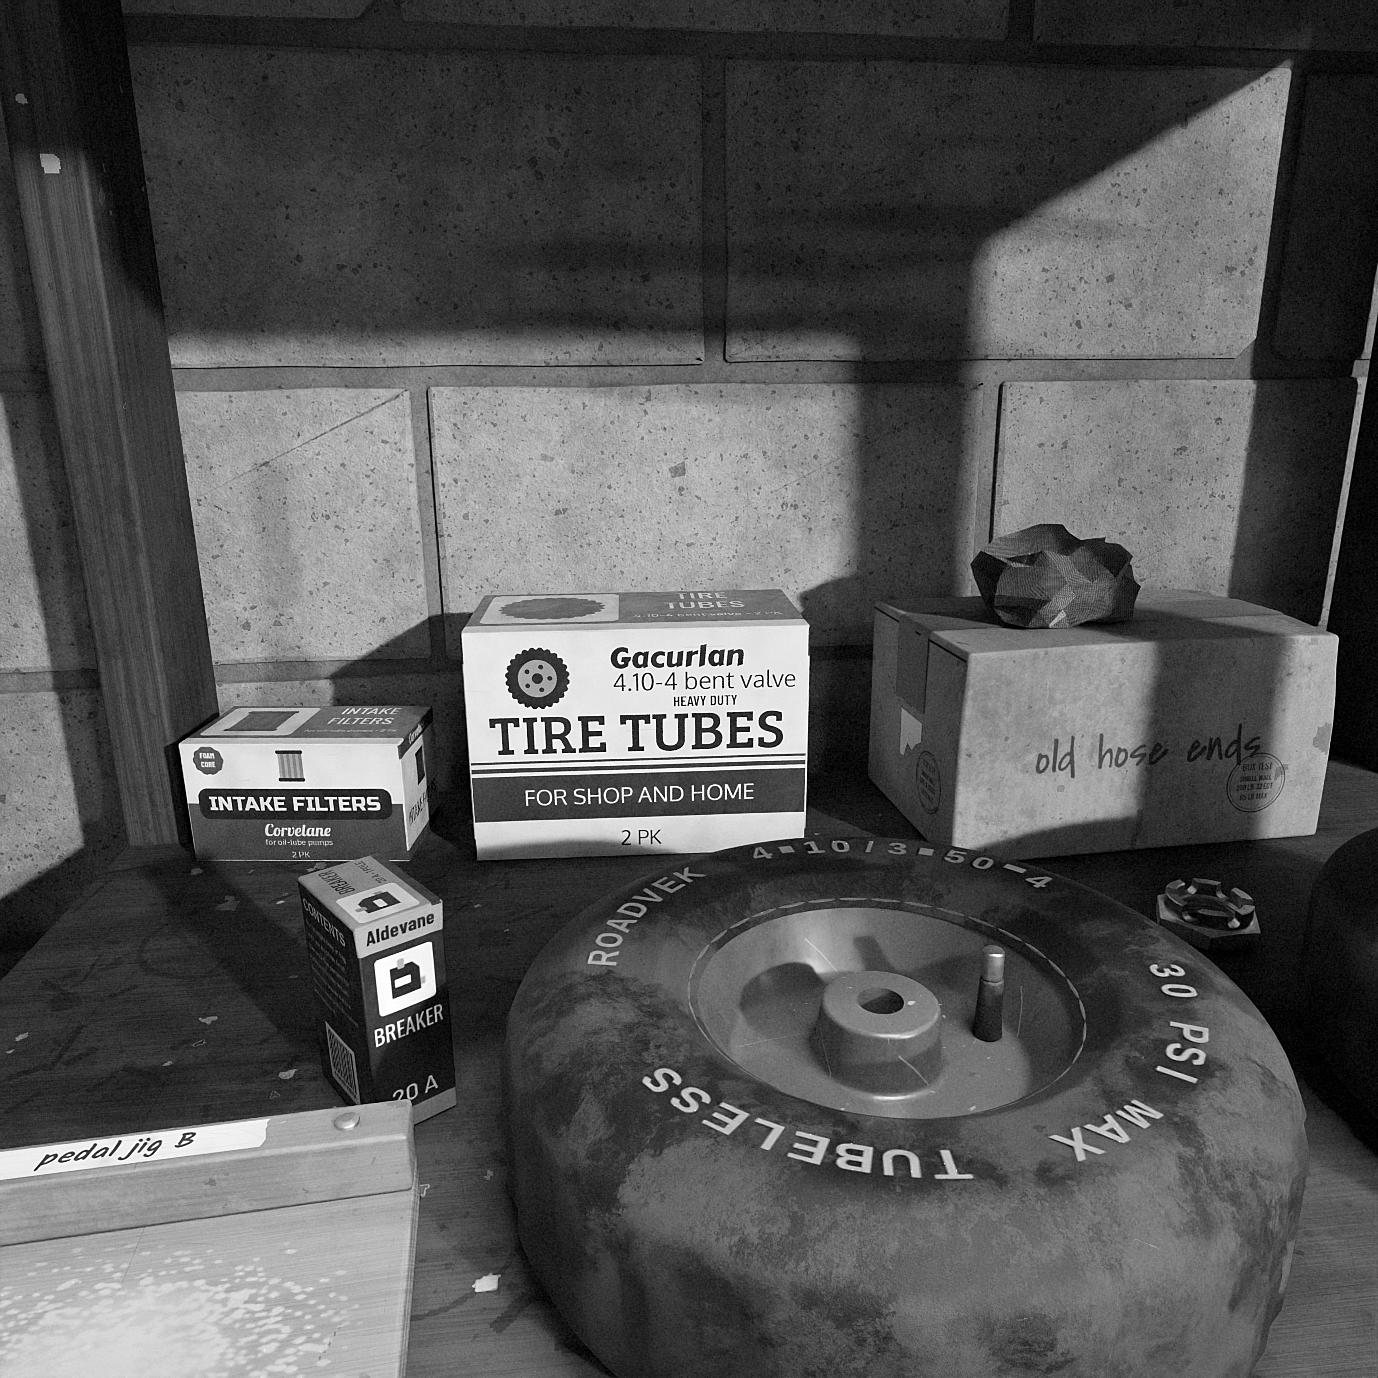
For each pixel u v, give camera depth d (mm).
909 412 754
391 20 655
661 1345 264
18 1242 326
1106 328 755
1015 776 604
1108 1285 242
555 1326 317
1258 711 620
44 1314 302
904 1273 242
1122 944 367
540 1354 308
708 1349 257
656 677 603
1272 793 637
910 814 672
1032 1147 270
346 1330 296
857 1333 241
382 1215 337
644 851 632
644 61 674
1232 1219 260
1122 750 611
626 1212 267
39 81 537
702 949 382
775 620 612
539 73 669
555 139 680
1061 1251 246
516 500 739
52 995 493
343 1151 338
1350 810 689
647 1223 263
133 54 641
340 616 748
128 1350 289
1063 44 702
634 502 749
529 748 610
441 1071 406
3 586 716
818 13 678
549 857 630
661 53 678
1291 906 565
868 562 781
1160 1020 323
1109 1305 241
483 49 666
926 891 416
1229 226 745
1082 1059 316
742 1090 294
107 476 593
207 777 615
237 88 652
